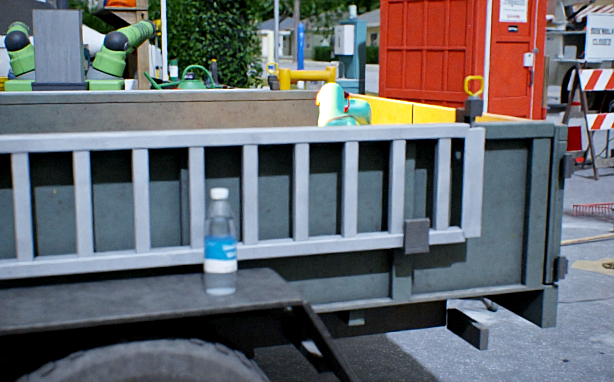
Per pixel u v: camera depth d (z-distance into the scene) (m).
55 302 1.551
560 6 15.841
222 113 3.307
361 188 1.899
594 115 7.673
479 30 7.391
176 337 1.594
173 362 1.553
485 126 1.942
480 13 7.367
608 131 8.340
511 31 7.727
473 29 7.409
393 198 1.848
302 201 1.778
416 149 1.929
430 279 2.001
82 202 1.626
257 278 1.719
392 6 8.096
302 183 1.770
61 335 1.705
